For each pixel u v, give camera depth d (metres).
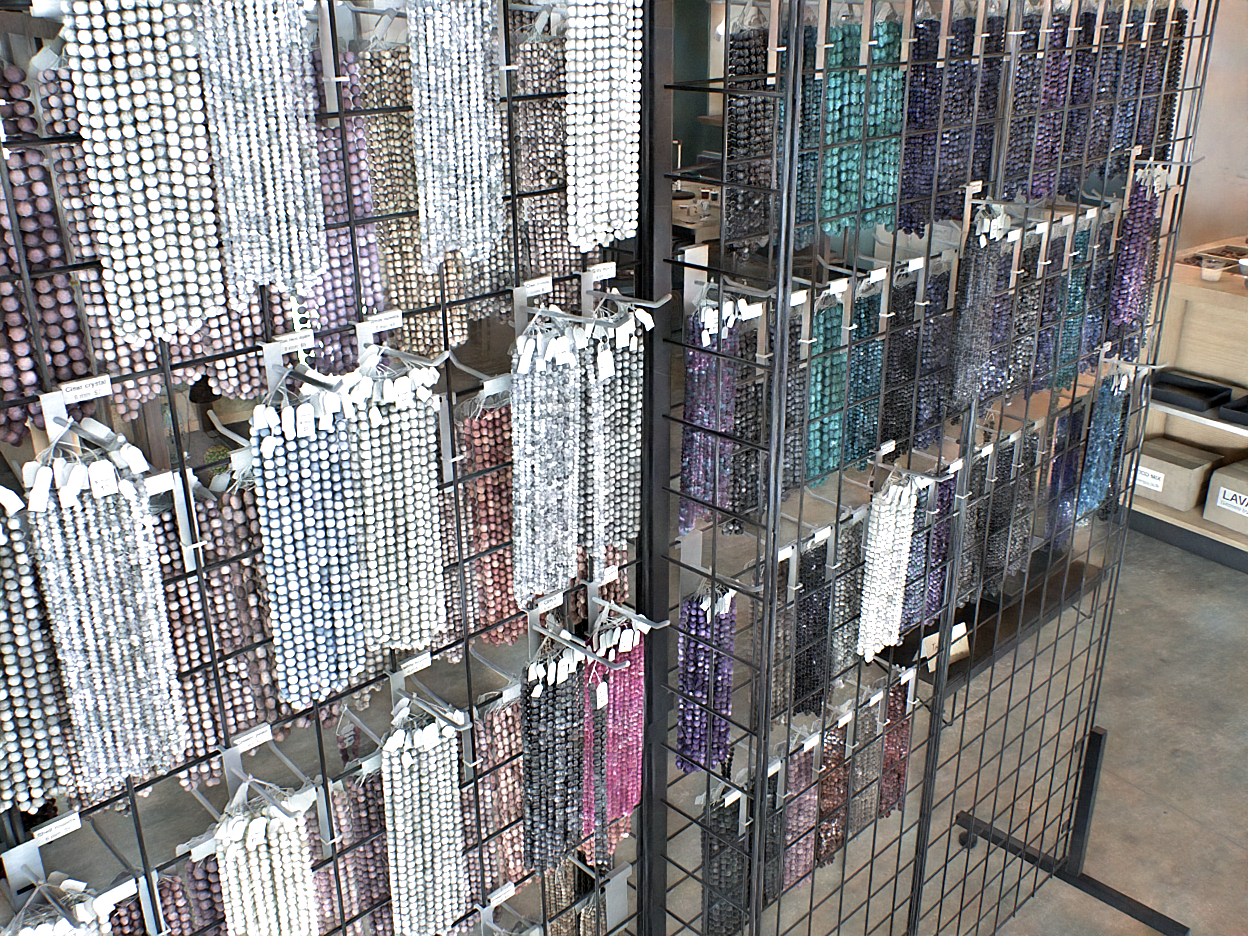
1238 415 3.671
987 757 2.900
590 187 0.959
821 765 1.567
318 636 0.887
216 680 0.873
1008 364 1.634
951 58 1.339
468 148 0.860
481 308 0.987
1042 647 3.374
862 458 1.437
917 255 7.538
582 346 0.986
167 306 0.733
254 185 0.758
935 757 1.817
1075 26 1.516
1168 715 3.060
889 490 1.423
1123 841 2.615
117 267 0.708
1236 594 3.656
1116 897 2.359
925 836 1.874
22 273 0.702
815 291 1.273
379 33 0.854
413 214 0.888
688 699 1.228
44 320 0.759
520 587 1.031
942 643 1.752
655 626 1.085
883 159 1.337
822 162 1.279
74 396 0.746
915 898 1.940
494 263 0.982
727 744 1.326
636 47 0.947
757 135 1.174
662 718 1.271
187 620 0.868
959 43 1.375
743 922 1.534
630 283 5.489
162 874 0.923
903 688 1.747
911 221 1.405
